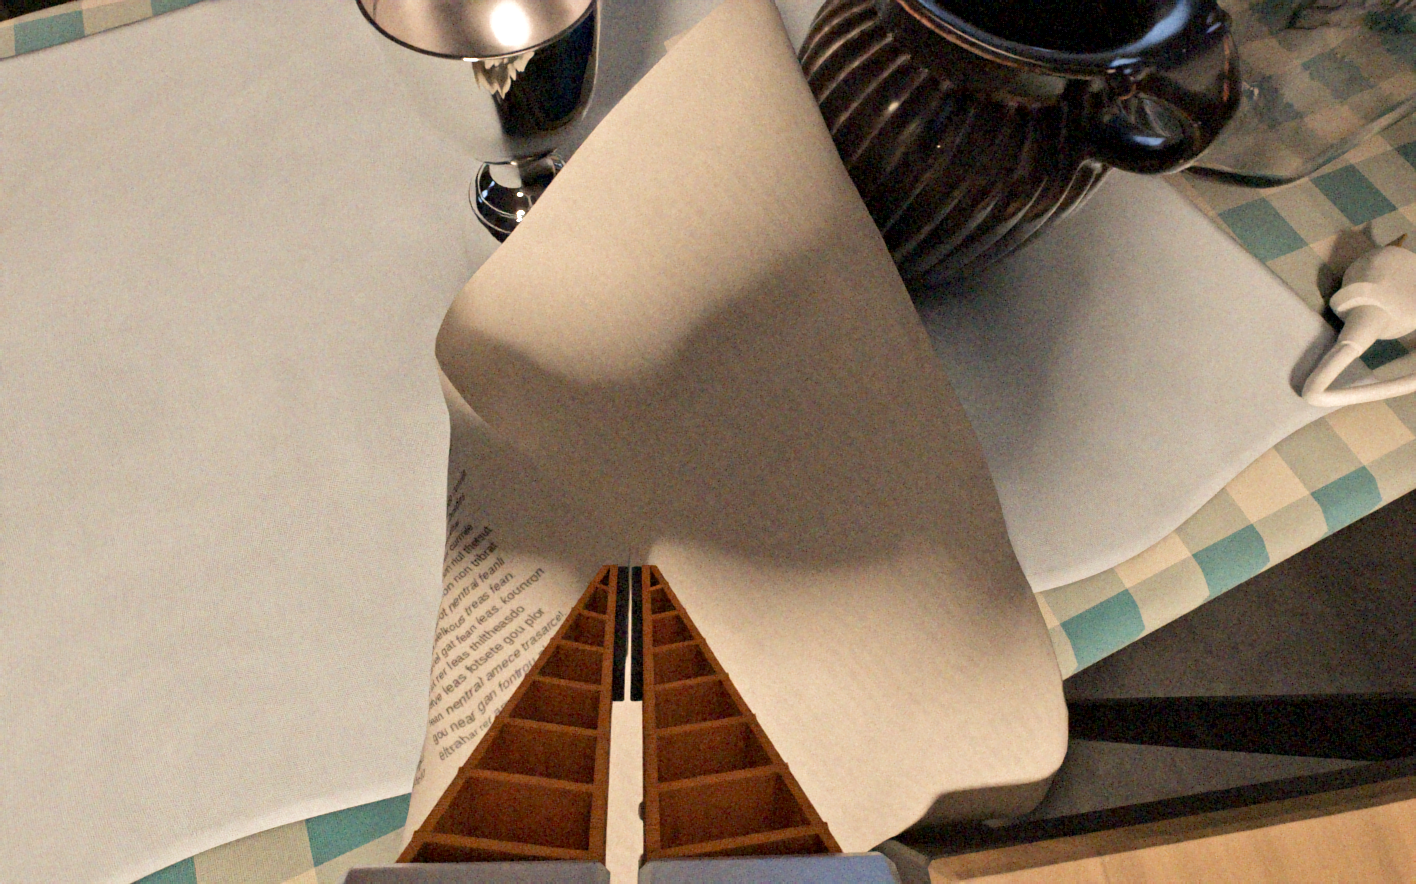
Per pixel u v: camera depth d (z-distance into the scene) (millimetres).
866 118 162
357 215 223
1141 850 155
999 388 213
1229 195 254
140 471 185
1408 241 251
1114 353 221
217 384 196
